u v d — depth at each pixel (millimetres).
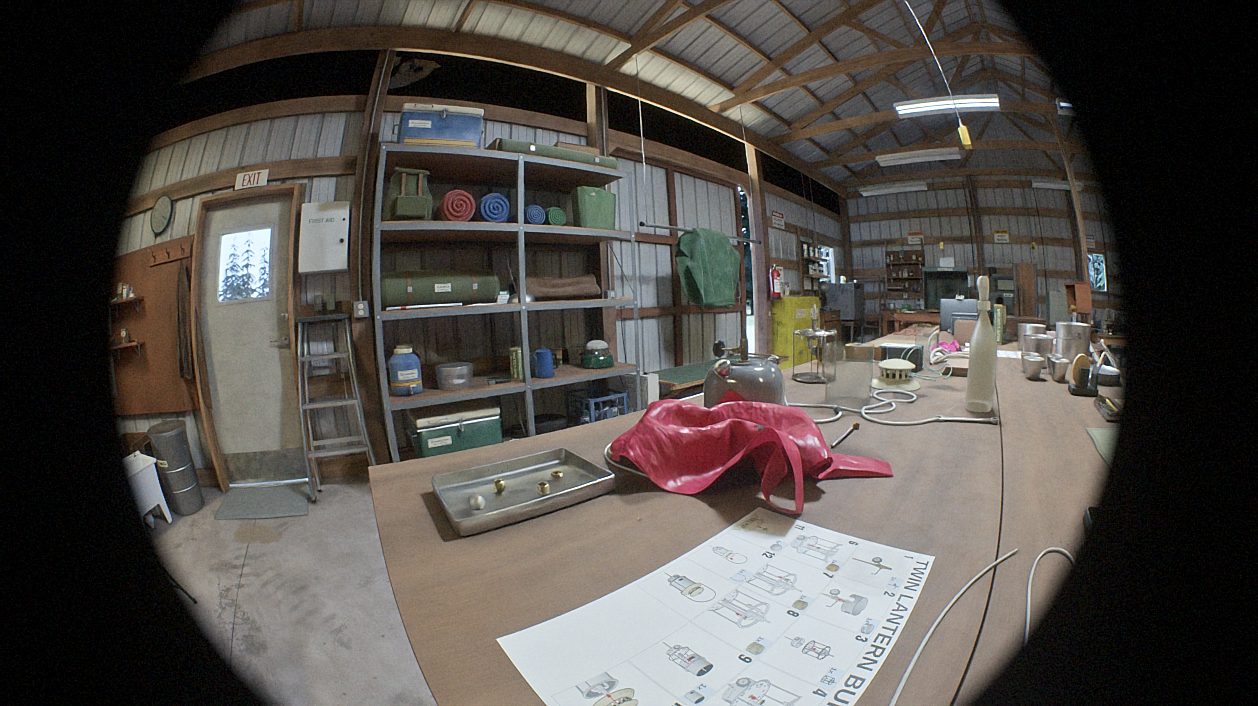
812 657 166
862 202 6630
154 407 1069
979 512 250
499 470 497
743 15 2801
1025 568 128
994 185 4113
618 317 3713
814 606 217
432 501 415
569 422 3178
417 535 336
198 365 1401
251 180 1628
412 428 2254
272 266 1853
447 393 2150
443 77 2476
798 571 265
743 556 301
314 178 1993
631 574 292
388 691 633
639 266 3910
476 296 2537
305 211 1860
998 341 1293
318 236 1942
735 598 247
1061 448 259
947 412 575
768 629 205
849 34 2924
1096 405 278
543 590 270
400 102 2273
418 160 2127
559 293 2906
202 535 899
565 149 2581
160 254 1079
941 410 594
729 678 166
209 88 1063
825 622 196
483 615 232
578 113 3295
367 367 2217
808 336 992
